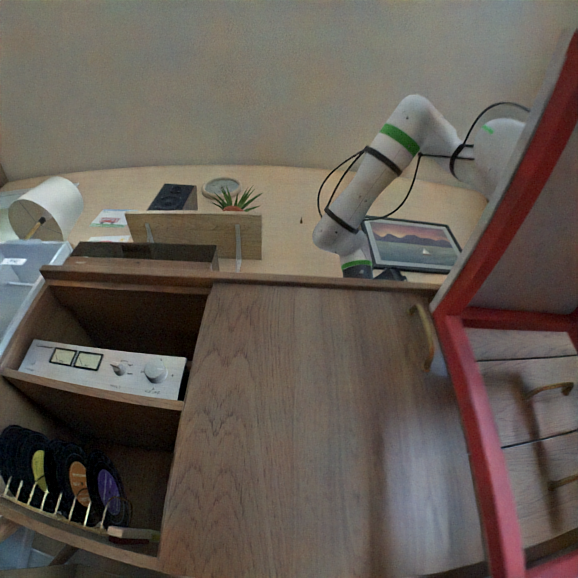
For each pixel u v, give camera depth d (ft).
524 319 1.260
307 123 5.899
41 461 1.487
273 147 6.339
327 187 6.054
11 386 1.616
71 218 4.143
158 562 0.973
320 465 1.280
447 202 6.041
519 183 0.781
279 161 6.587
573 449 1.211
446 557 0.948
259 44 4.711
